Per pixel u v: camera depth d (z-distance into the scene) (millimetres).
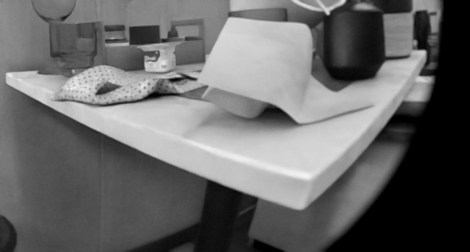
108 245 712
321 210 494
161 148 207
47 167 680
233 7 455
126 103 316
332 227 438
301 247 493
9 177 647
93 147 725
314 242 464
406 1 302
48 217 665
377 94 187
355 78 255
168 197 794
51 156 687
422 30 484
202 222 447
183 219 811
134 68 593
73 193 695
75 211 691
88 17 751
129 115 267
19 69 683
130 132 244
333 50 280
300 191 103
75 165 704
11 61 679
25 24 697
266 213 655
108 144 740
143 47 544
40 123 686
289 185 110
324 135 142
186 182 821
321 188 105
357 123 143
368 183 400
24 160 664
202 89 350
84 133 721
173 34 683
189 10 864
